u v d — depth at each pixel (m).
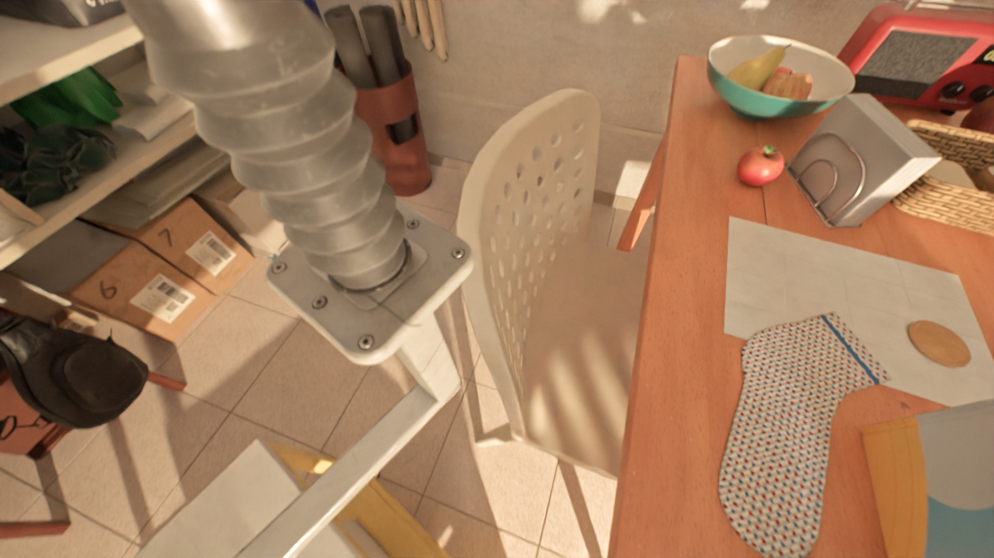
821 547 0.305
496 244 0.444
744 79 0.647
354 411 1.064
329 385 1.109
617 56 1.083
